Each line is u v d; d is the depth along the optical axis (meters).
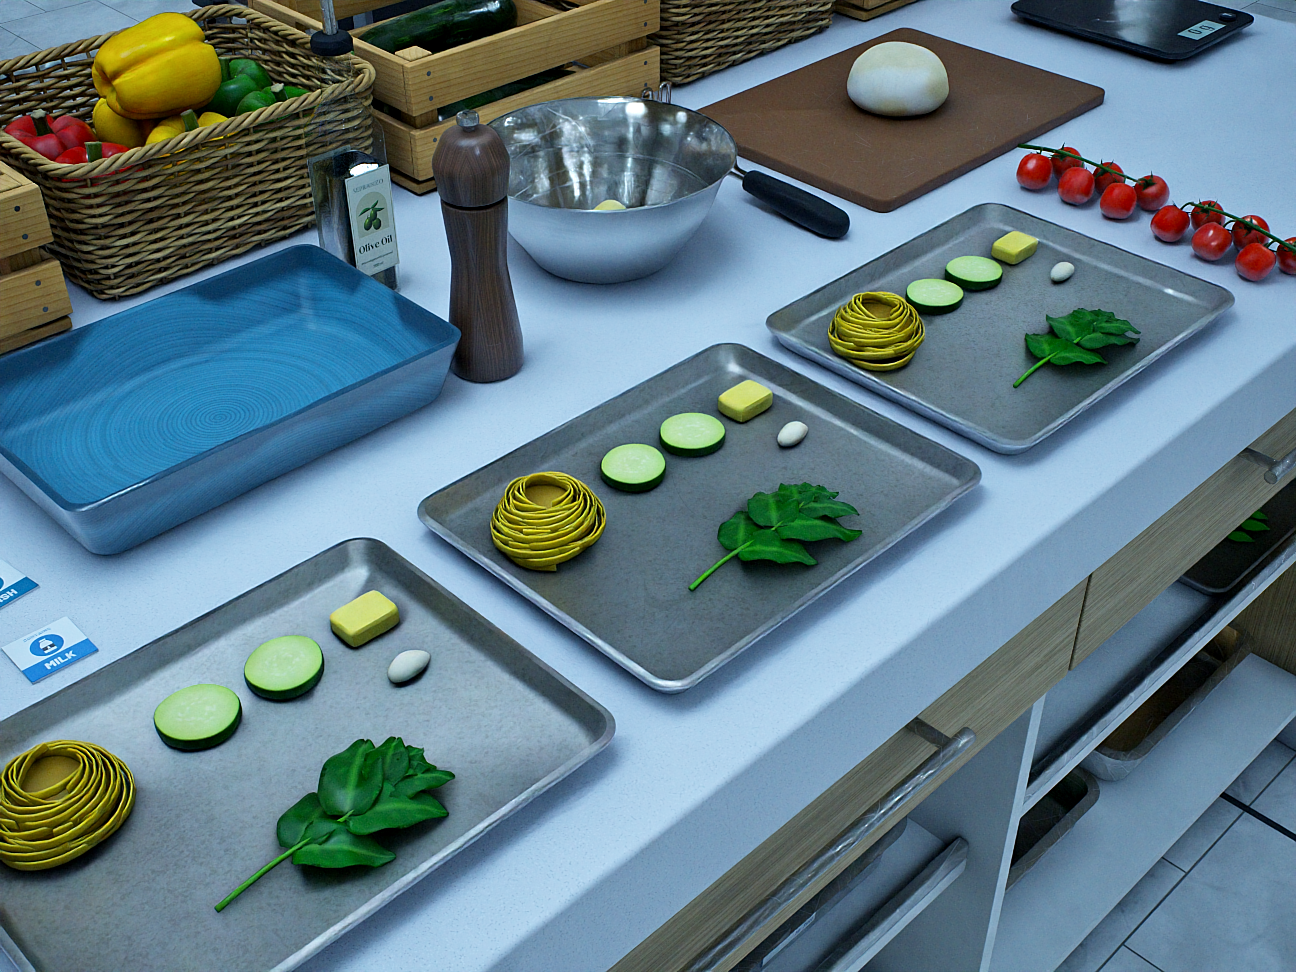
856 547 0.956
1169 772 1.852
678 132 1.297
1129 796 1.821
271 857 0.758
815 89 1.531
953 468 1.009
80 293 1.222
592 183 1.325
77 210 1.150
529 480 0.952
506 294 1.088
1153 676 1.561
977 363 1.131
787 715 0.841
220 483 0.975
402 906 0.738
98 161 1.129
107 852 0.761
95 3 4.454
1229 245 1.250
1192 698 1.862
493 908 0.737
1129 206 1.309
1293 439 1.365
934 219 1.328
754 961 1.224
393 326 1.118
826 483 1.010
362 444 1.052
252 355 1.135
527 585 0.926
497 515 0.964
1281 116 1.504
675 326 1.181
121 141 1.288
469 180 1.018
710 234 1.305
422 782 0.780
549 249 1.193
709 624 0.897
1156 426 1.069
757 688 0.858
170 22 1.240
